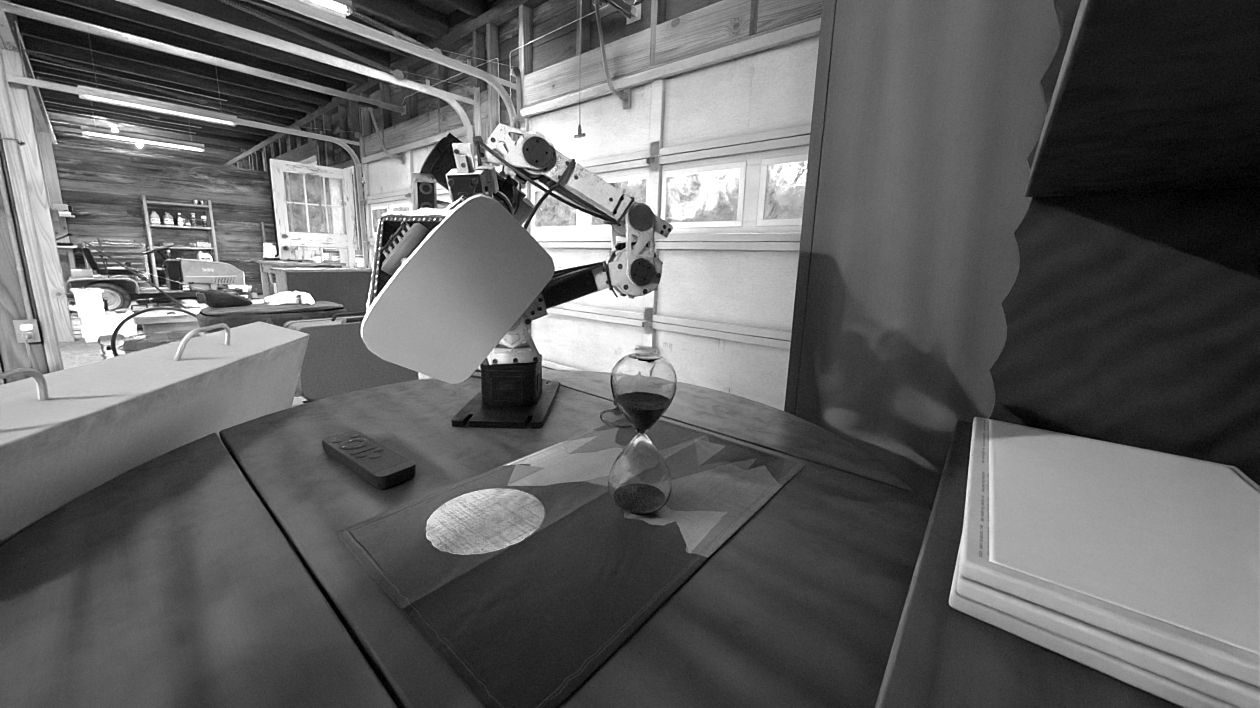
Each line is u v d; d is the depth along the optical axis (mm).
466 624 289
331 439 526
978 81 616
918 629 266
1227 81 193
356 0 3785
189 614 294
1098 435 512
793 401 838
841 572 350
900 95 676
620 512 421
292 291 3342
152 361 544
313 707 236
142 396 471
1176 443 474
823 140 752
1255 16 144
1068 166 362
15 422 373
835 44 724
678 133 2750
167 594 310
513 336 666
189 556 348
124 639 274
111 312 4564
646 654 272
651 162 2857
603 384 849
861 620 303
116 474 468
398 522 396
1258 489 377
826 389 797
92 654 264
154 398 489
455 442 569
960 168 640
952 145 643
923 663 243
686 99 2687
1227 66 179
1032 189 472
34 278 2185
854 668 267
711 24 2550
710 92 2582
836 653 277
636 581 332
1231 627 229
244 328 748
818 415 811
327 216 5976
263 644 273
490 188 552
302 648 270
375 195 5599
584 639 281
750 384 2633
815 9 2195
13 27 3734
